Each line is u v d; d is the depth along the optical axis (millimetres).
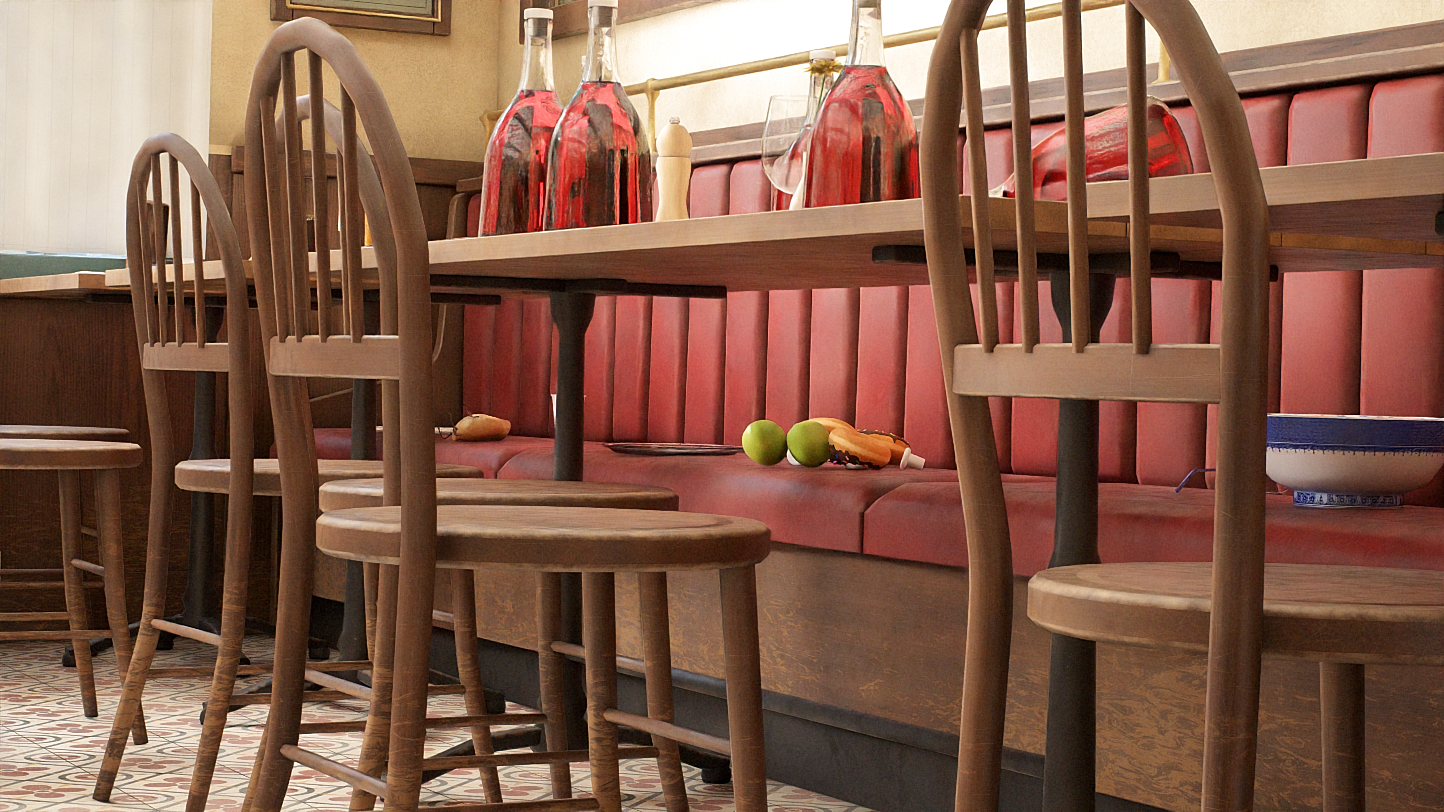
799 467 3920
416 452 2114
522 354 5539
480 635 4690
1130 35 1584
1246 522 1550
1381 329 3244
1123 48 3927
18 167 5368
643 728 2460
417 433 2112
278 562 5639
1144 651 3005
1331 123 3334
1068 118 1646
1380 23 3441
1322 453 2896
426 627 2130
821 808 3587
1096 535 2616
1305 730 2762
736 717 2282
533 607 4492
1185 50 1536
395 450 2742
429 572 2131
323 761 2284
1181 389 1574
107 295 5039
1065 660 2605
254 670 3595
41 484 5505
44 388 5504
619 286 3565
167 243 5557
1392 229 2073
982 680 1817
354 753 3991
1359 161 1766
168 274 4194
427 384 2108
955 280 1836
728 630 2282
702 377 4824
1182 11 1544
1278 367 3436
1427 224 2001
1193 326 3579
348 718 4387
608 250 2781
